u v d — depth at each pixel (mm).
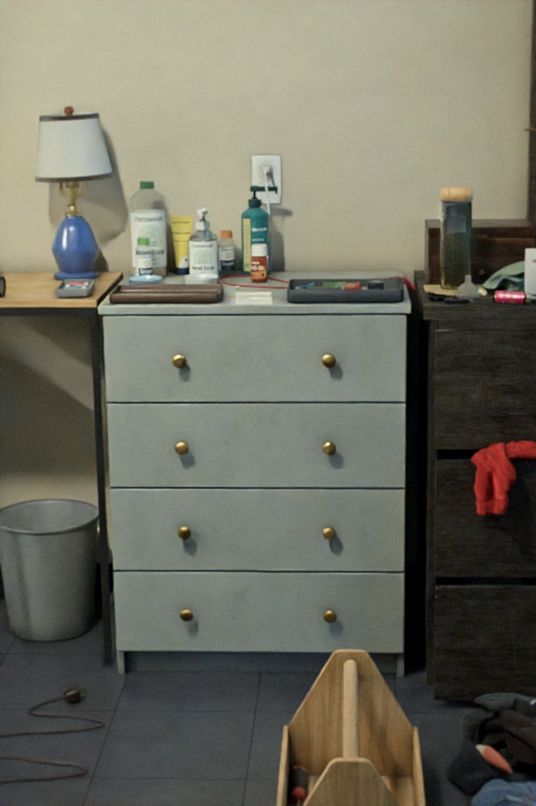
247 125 3624
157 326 3253
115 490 3346
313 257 3692
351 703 2718
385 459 3297
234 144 3637
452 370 3200
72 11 3582
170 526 3360
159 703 3318
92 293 3406
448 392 3212
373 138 3616
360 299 3230
